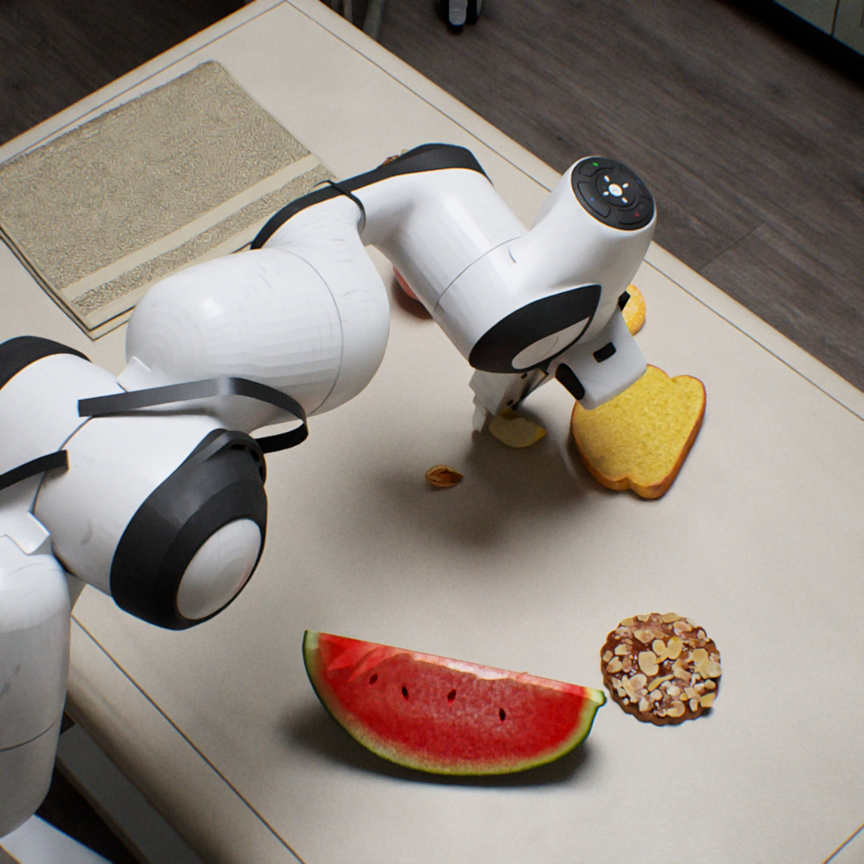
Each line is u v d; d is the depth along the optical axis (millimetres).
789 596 1570
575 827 1444
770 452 1664
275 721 1509
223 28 2052
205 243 1828
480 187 1416
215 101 1953
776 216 2861
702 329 1758
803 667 1528
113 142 1920
